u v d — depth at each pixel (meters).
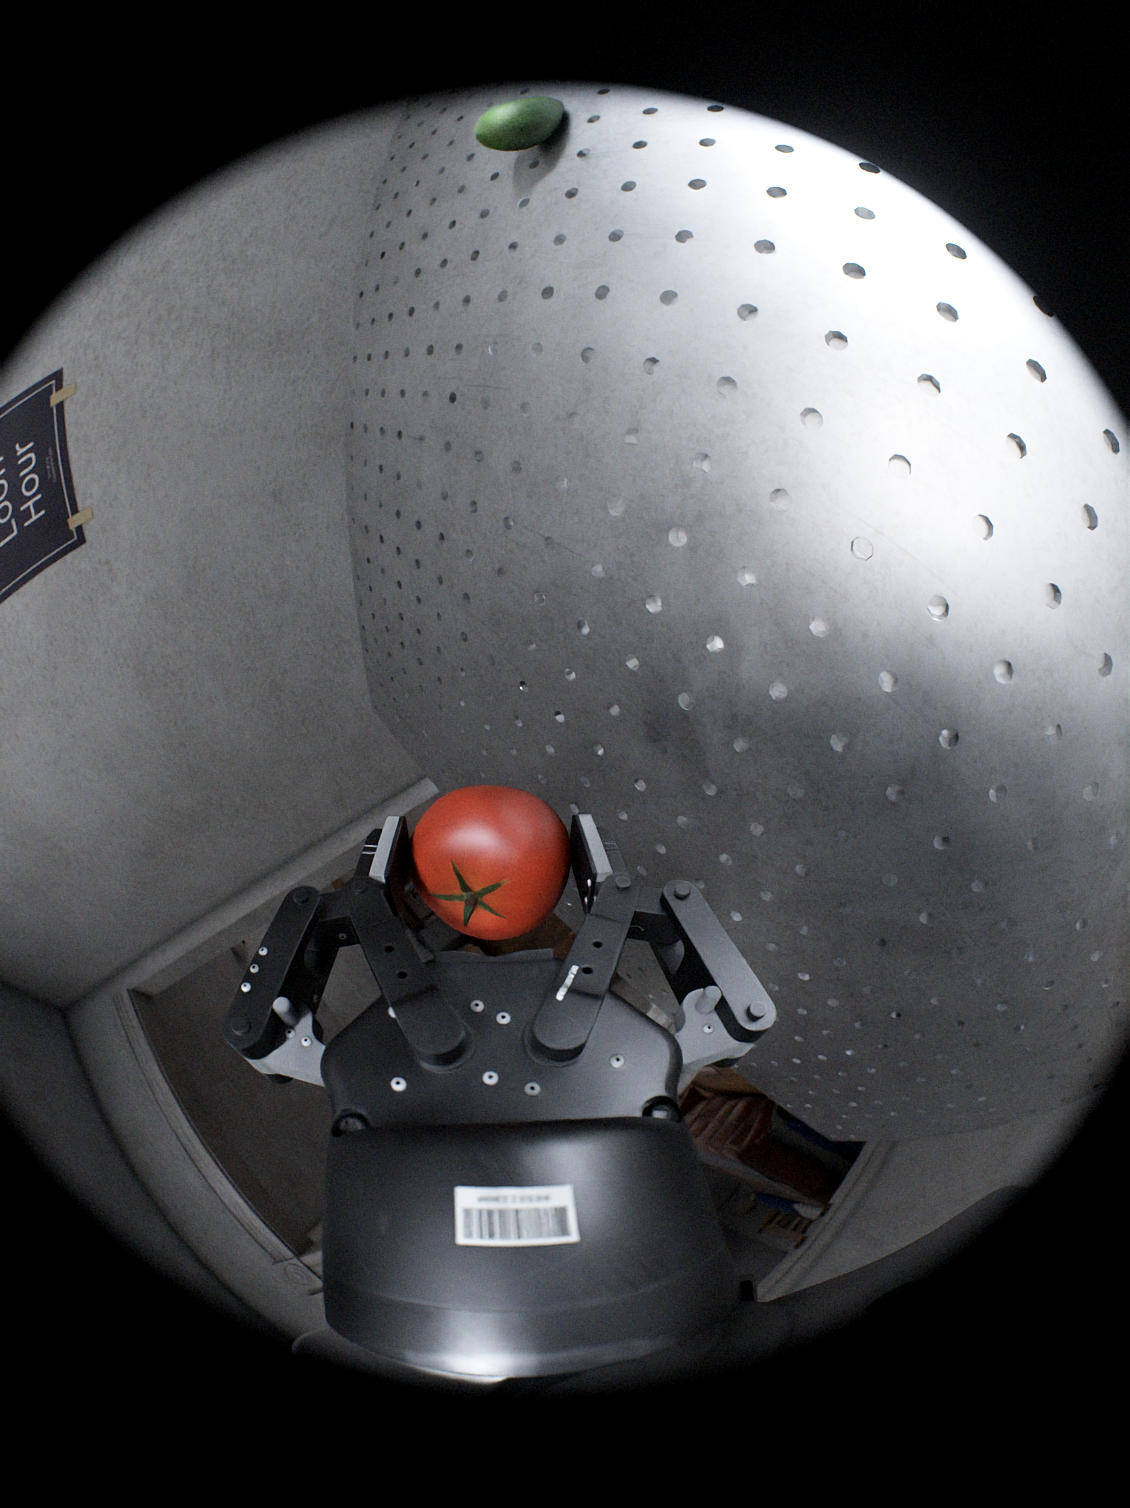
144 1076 0.483
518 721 0.468
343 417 0.499
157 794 0.626
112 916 0.606
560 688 0.383
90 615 0.354
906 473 0.121
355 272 0.292
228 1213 0.291
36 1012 0.311
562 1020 0.076
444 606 0.460
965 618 0.125
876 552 0.149
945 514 0.110
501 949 5.295
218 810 0.790
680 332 0.147
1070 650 0.077
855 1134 0.322
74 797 0.442
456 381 0.273
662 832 0.372
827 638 0.192
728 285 0.109
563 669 0.367
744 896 0.328
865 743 0.199
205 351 0.247
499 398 0.258
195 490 0.398
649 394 0.186
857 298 0.070
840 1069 0.310
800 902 0.282
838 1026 0.293
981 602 0.114
